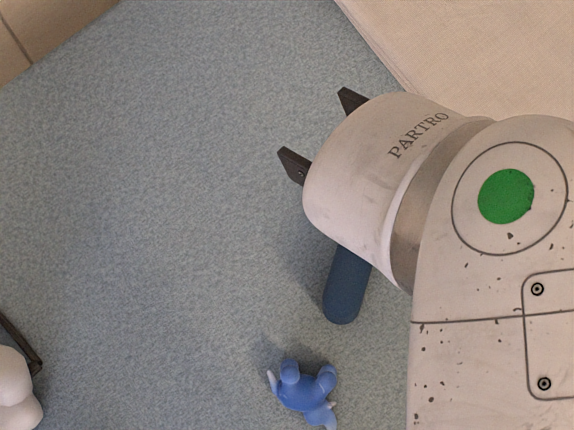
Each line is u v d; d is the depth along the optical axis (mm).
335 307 627
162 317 677
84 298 682
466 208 308
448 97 700
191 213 694
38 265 689
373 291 677
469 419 283
